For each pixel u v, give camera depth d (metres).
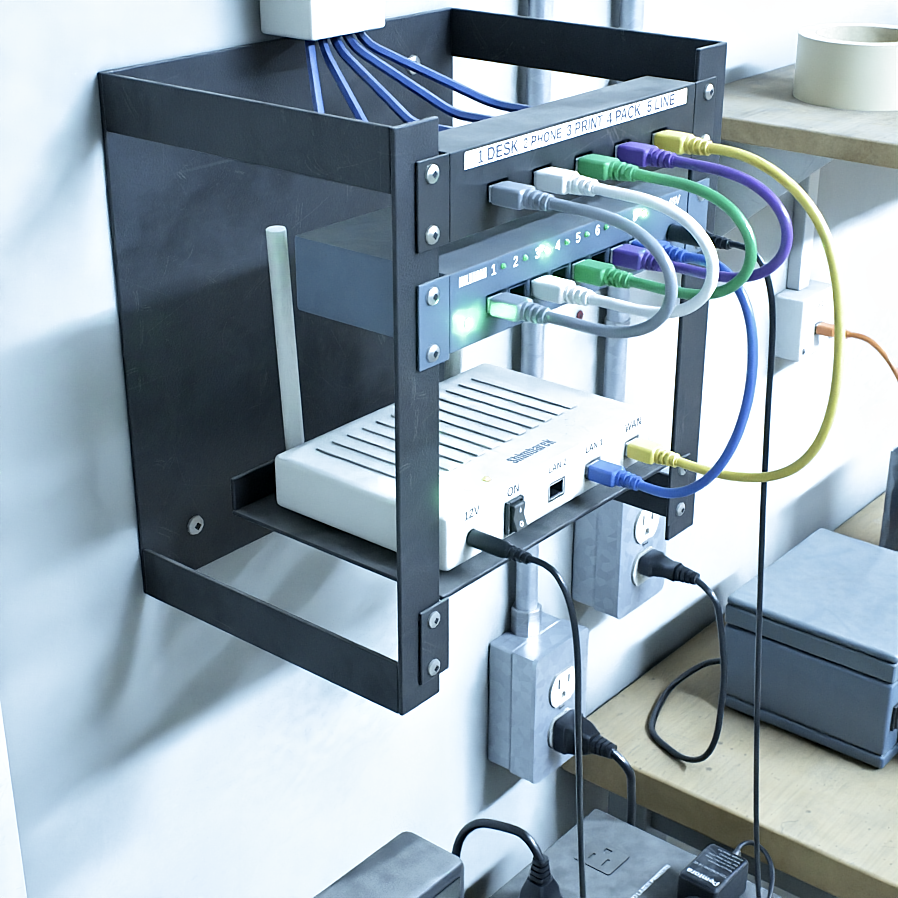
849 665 1.273
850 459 1.688
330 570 1.043
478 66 1.025
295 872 1.102
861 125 1.132
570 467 0.875
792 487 1.589
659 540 1.292
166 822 0.982
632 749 1.320
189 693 0.967
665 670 1.433
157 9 0.811
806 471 1.606
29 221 0.783
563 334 1.187
